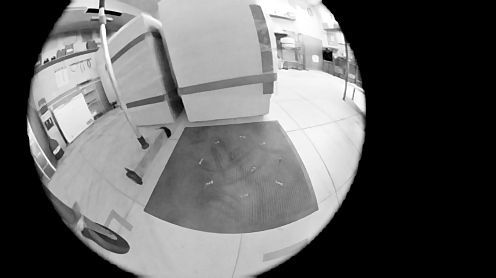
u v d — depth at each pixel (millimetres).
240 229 144
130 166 346
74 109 1170
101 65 1719
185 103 631
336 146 149
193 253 100
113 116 1604
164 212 230
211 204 241
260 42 358
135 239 121
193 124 699
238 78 479
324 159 167
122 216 195
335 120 245
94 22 1147
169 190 310
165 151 518
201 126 654
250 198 220
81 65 1468
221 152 428
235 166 347
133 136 734
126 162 478
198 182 325
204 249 110
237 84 496
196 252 103
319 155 201
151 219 206
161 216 217
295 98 655
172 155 478
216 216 200
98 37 1741
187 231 170
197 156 439
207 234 155
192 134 594
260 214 162
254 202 204
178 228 180
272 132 432
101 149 645
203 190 292
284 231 76
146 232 157
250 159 350
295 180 194
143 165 381
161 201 269
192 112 653
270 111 602
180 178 353
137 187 330
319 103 463
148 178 373
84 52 1373
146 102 679
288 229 74
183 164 415
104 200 240
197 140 537
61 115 817
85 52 1414
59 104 926
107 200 245
